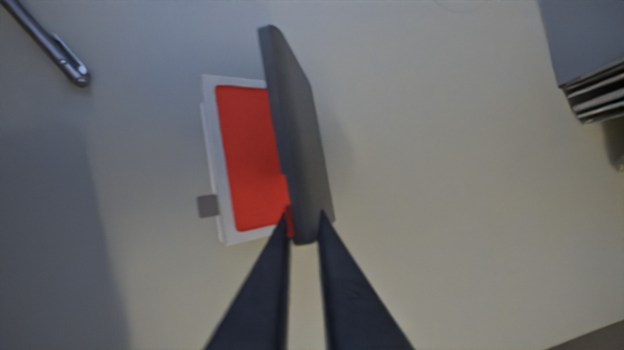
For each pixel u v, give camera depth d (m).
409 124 0.221
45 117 0.212
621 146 0.224
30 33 0.208
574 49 0.231
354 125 0.219
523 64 0.229
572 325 0.209
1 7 0.220
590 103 0.211
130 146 0.212
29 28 0.208
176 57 0.220
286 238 0.129
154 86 0.217
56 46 0.210
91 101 0.215
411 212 0.214
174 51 0.220
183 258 0.205
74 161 0.210
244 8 0.226
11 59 0.216
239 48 0.222
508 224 0.215
